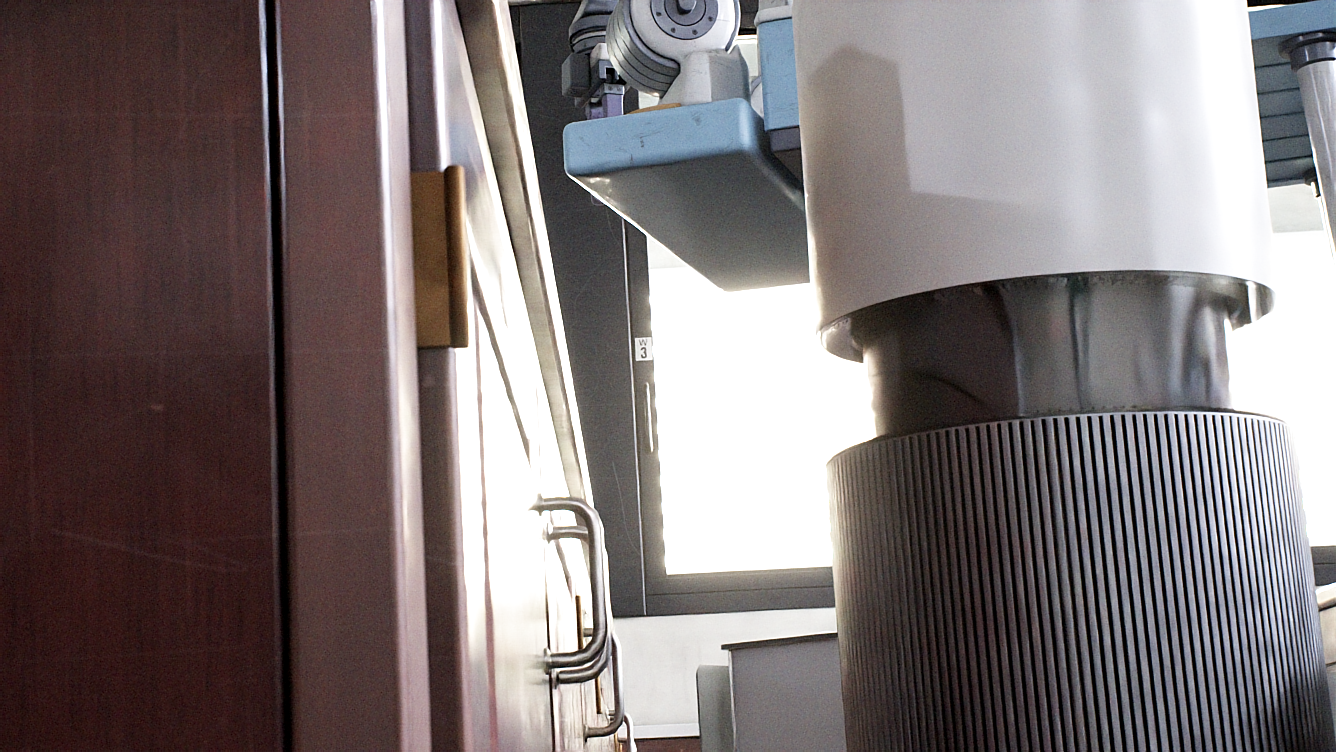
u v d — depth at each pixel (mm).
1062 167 1225
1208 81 1260
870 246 1267
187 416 655
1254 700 1187
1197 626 1181
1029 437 1201
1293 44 2014
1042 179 1224
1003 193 1227
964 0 1253
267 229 666
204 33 678
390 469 650
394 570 644
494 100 1191
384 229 664
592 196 2508
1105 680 1178
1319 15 2003
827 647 4451
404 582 646
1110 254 1215
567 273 5454
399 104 705
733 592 5298
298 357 656
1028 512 1198
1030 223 1221
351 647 640
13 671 643
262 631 642
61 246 666
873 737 1244
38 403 657
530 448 1249
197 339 659
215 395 656
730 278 2587
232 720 638
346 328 657
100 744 638
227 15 678
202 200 668
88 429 655
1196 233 1232
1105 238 1217
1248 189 1268
